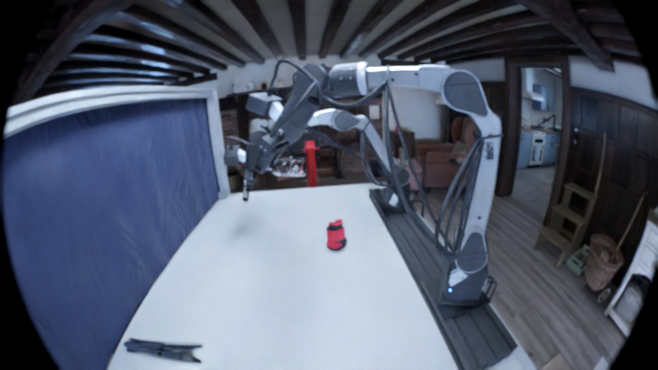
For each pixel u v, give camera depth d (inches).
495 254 70.07
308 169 78.92
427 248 23.84
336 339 15.64
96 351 6.90
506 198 112.46
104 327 9.69
